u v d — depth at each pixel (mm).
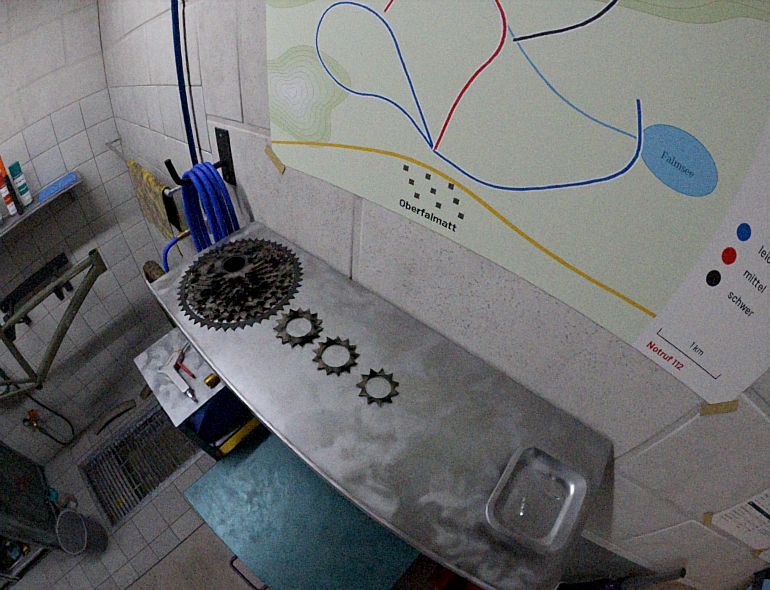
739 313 154
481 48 205
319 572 653
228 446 1087
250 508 759
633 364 265
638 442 299
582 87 175
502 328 369
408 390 373
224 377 351
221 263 458
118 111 929
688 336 205
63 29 544
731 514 190
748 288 140
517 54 191
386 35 245
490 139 254
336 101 331
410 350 413
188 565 1152
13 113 570
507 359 390
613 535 421
